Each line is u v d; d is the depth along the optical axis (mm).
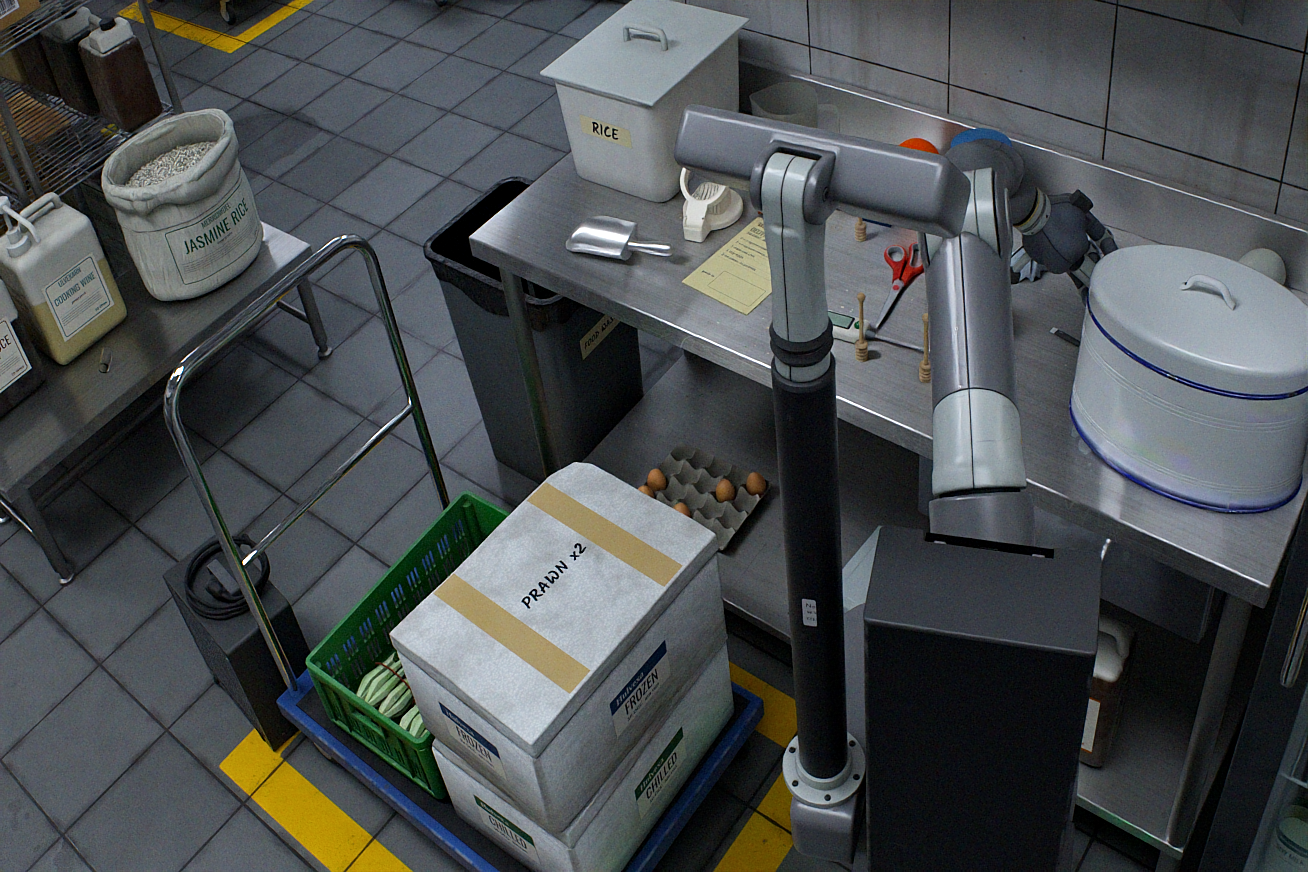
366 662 2469
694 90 2251
